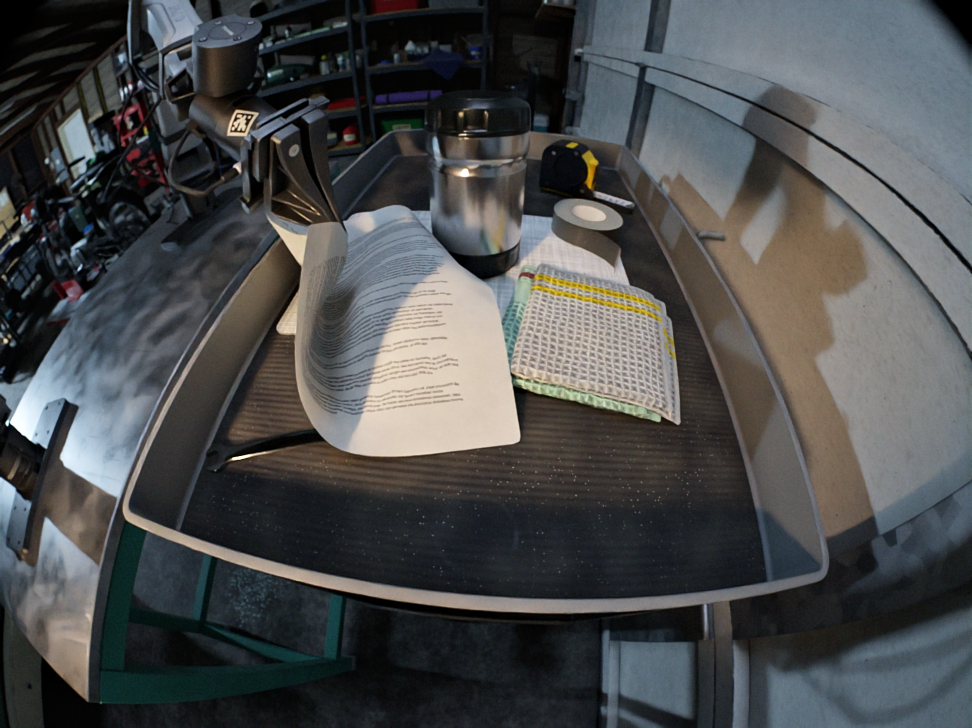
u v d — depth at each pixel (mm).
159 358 285
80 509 184
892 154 125
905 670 103
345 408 269
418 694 759
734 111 351
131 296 356
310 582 156
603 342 305
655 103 675
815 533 172
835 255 260
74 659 108
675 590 208
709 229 535
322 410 252
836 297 268
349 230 389
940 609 94
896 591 139
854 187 188
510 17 2067
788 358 358
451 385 275
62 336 318
